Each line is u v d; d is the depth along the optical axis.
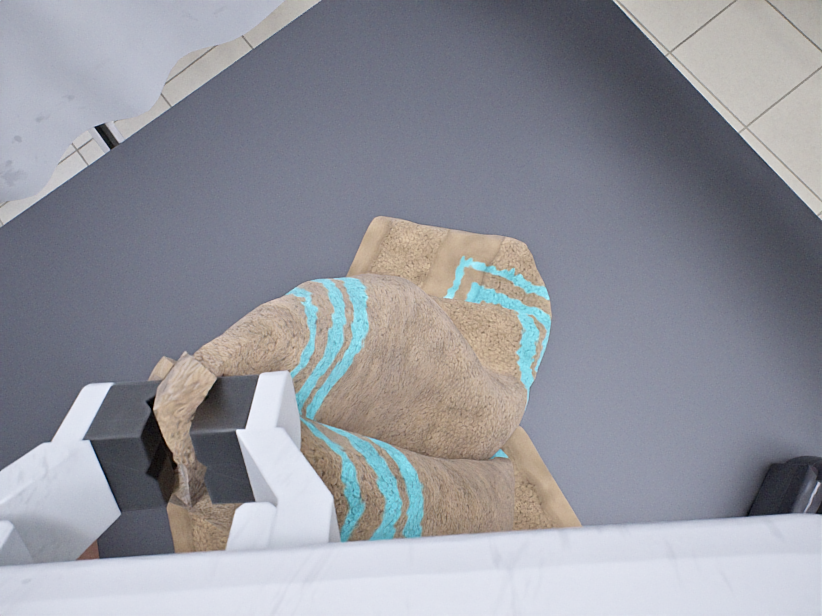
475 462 0.271
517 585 0.078
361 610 0.076
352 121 0.399
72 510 0.115
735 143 0.375
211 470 0.120
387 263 0.369
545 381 0.360
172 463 0.132
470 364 0.294
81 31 0.341
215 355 0.132
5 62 0.344
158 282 0.391
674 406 0.352
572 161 0.382
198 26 0.398
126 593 0.080
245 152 0.401
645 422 0.352
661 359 0.357
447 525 0.202
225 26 0.404
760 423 0.347
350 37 0.409
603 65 0.391
